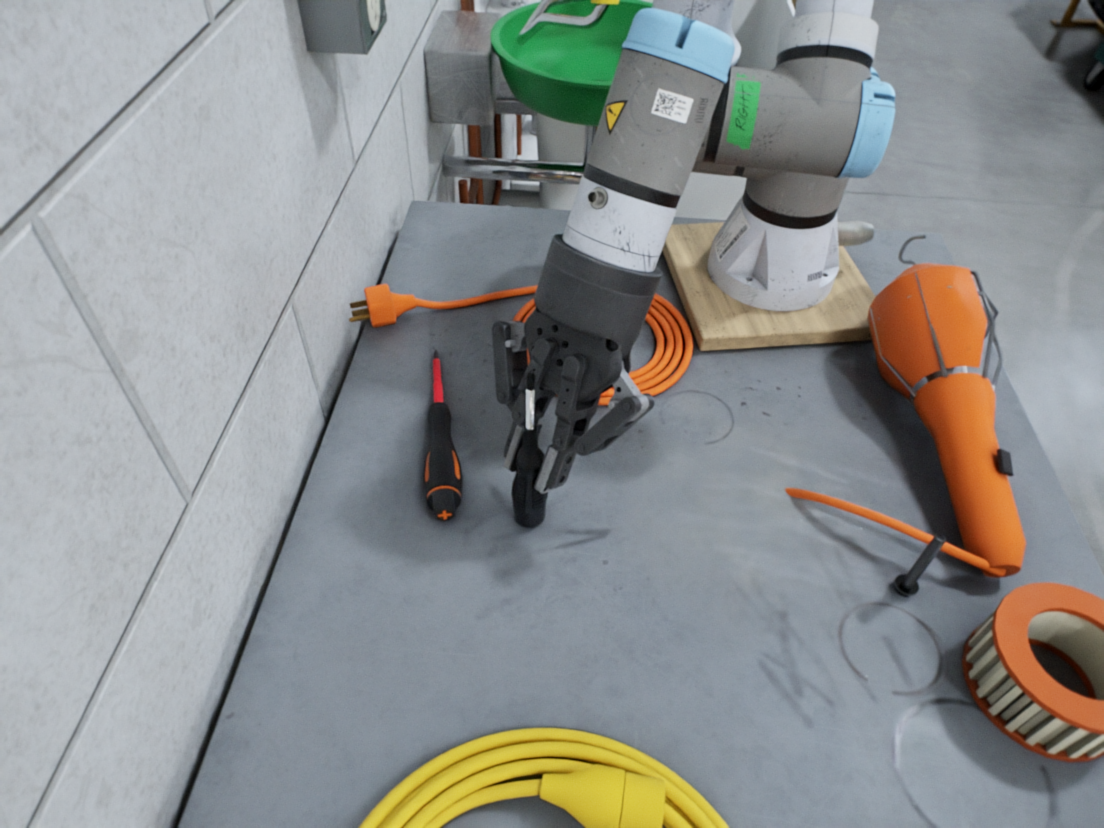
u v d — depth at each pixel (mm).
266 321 557
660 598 548
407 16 889
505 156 1953
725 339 718
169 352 429
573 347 504
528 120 2340
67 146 334
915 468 635
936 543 506
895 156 2847
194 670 486
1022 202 2646
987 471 572
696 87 423
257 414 553
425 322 748
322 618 532
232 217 492
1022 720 471
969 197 2661
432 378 696
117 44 363
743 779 465
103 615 385
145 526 417
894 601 550
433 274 801
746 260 734
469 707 491
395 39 845
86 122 345
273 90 540
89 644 375
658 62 417
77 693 369
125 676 409
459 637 524
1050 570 570
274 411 584
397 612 536
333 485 610
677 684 505
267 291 555
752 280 739
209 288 469
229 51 472
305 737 476
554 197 1478
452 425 657
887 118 486
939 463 639
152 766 443
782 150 506
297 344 621
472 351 721
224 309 490
